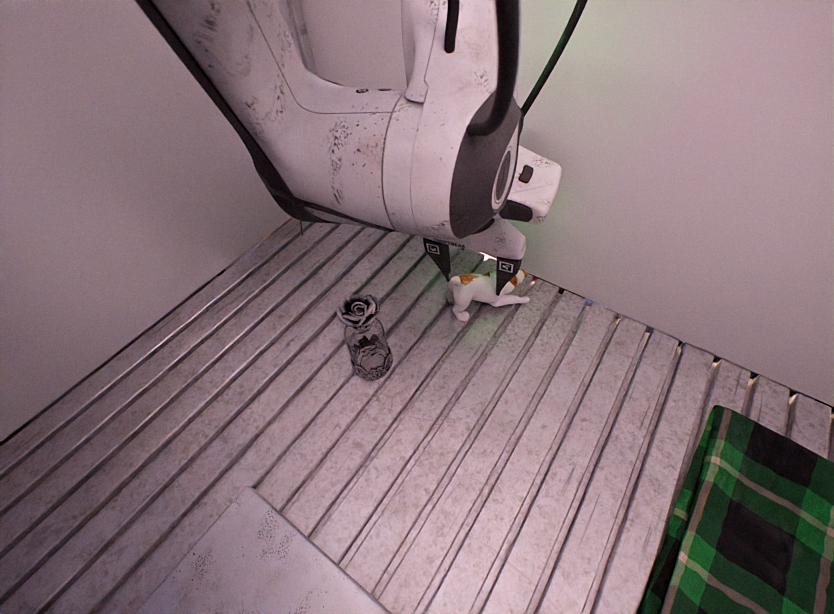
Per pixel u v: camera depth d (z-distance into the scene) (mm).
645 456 453
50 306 462
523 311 574
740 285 435
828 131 308
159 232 530
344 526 415
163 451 470
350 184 251
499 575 386
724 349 505
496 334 566
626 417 475
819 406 474
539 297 588
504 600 373
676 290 486
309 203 271
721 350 509
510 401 492
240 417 492
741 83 318
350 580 374
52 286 455
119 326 542
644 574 382
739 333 477
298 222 708
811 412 470
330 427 480
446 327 562
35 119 381
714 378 505
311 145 249
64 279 462
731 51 309
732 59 311
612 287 540
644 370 511
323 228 697
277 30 208
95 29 388
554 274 586
